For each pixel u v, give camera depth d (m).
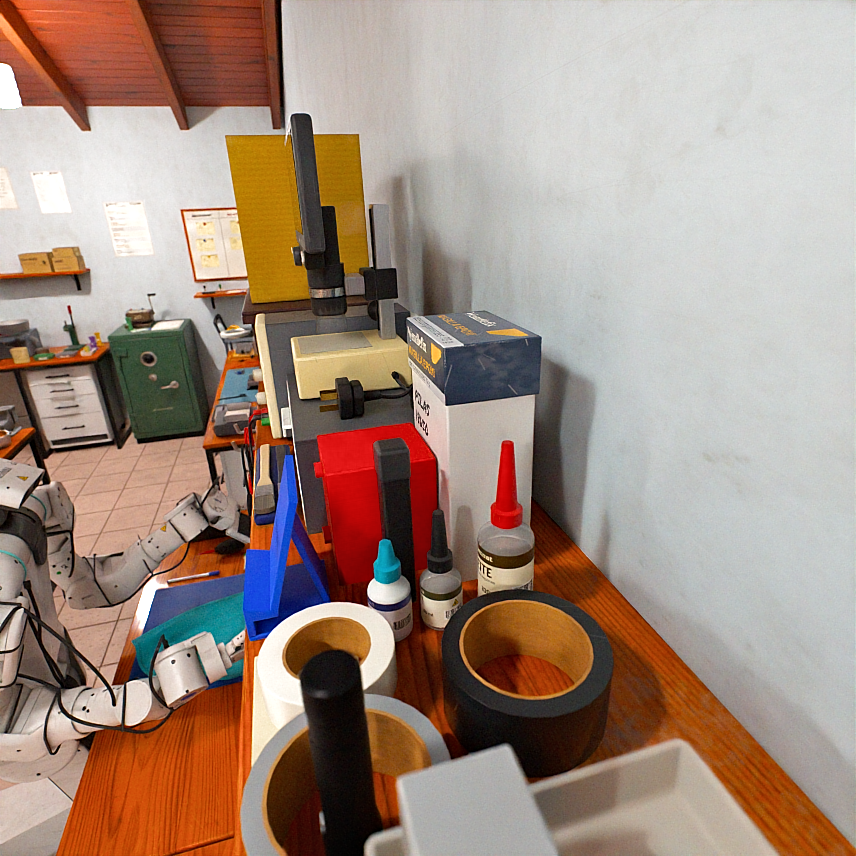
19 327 4.344
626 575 0.438
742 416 0.302
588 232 0.424
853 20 0.220
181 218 4.643
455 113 0.669
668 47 0.318
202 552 1.780
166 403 4.608
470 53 0.600
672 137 0.325
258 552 0.471
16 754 1.016
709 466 0.332
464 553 0.455
